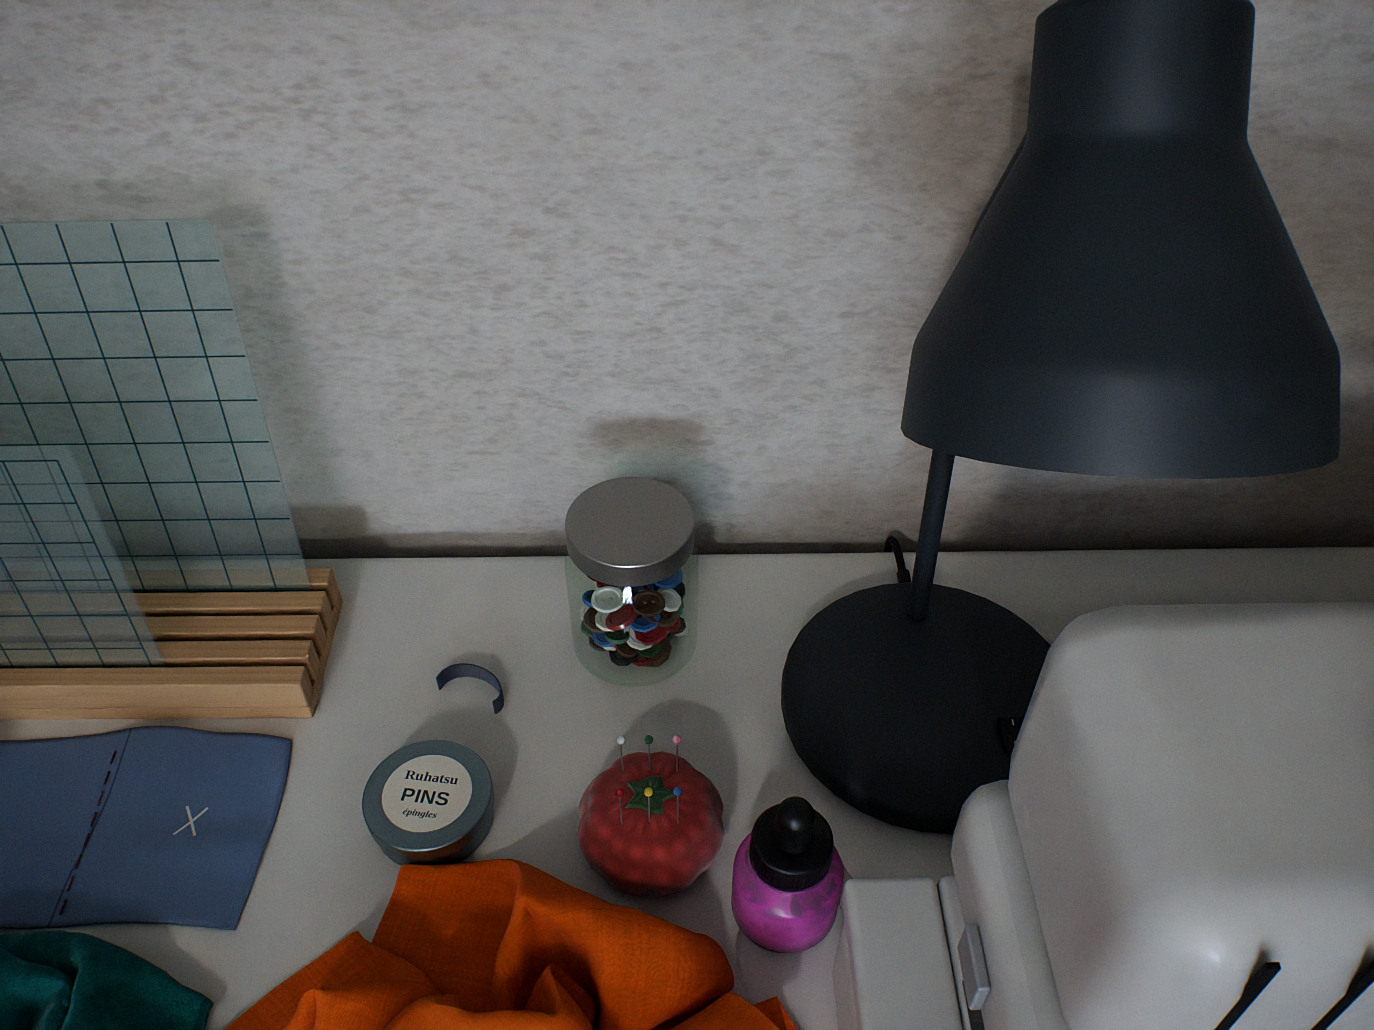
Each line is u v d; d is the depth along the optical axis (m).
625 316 0.616
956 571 0.698
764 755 0.603
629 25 0.507
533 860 0.560
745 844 0.522
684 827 0.527
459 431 0.670
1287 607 0.296
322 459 0.684
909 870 0.556
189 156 0.546
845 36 0.512
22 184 0.554
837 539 0.739
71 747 0.604
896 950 0.439
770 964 0.522
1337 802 0.251
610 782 0.543
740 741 0.609
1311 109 0.538
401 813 0.551
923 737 0.586
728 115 0.537
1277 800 0.251
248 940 0.529
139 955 0.524
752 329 0.623
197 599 0.641
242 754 0.597
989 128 0.543
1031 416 0.308
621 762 0.552
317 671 0.629
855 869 0.556
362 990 0.476
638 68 0.521
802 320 0.619
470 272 0.595
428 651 0.653
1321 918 0.235
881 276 0.601
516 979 0.486
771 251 0.589
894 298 0.610
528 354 0.632
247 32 0.505
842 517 0.725
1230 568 0.699
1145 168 0.305
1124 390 0.296
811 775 0.594
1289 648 0.282
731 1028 0.470
